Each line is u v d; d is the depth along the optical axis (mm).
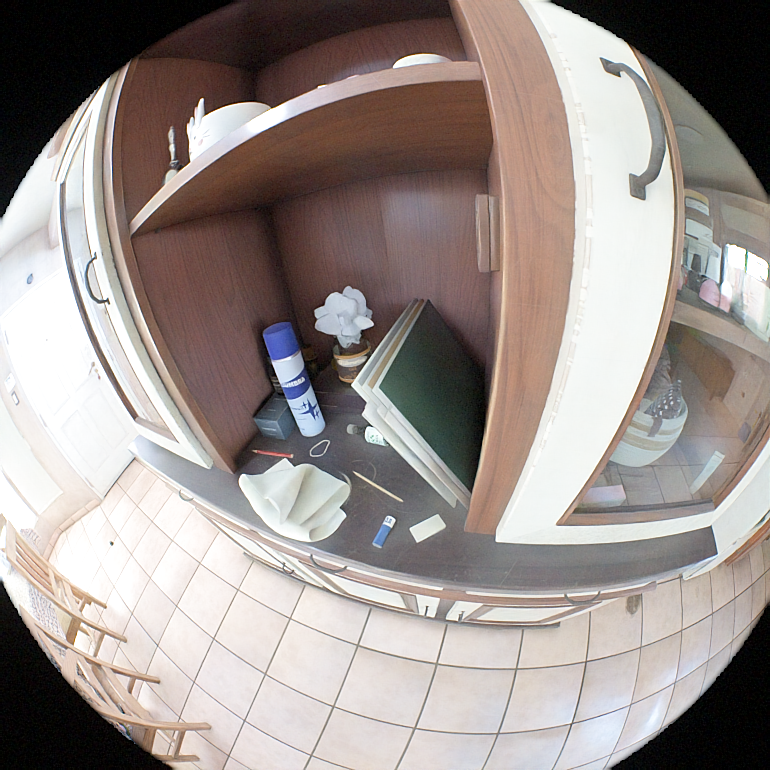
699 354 262
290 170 250
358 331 477
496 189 257
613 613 621
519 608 448
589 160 65
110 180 114
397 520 375
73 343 1050
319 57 194
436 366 430
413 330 415
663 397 249
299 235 520
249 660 666
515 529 271
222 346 447
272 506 398
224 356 456
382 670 679
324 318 475
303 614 894
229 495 431
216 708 381
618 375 130
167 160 196
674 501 245
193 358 384
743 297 73
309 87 261
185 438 402
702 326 111
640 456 265
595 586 228
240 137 118
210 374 427
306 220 493
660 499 261
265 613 882
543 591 253
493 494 271
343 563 343
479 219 196
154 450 551
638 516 209
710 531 179
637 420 248
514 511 248
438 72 71
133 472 1643
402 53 183
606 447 165
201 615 810
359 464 472
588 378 139
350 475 454
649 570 204
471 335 573
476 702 500
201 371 405
